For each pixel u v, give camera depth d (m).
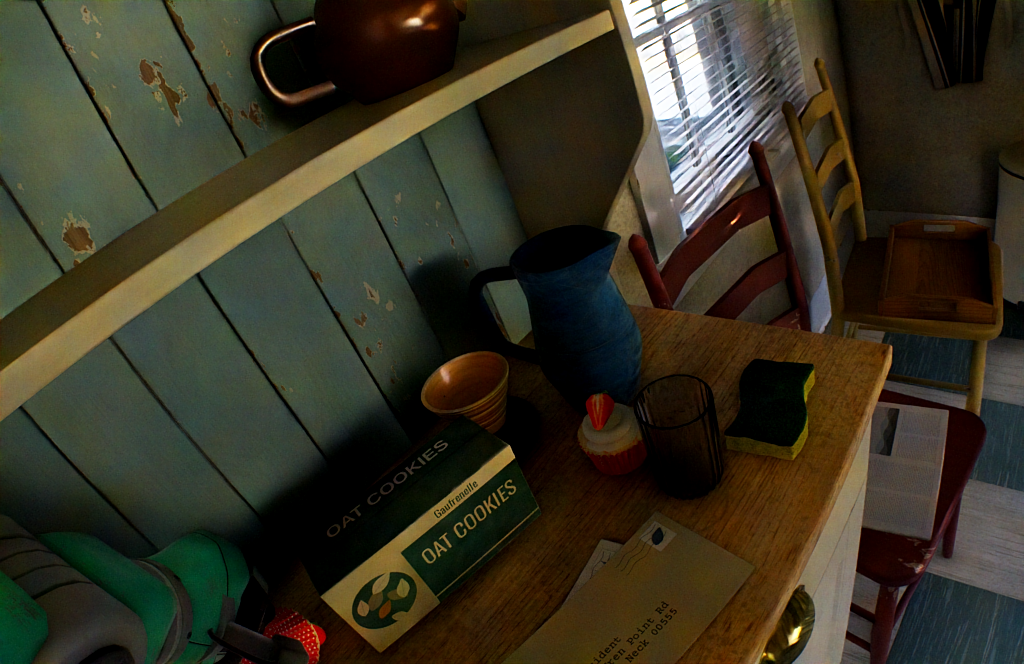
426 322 0.694
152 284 0.282
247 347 0.546
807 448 0.499
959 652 0.943
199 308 0.505
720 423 0.564
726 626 0.398
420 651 0.471
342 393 0.629
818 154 1.660
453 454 0.515
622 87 0.549
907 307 1.139
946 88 1.599
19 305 0.395
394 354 0.669
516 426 0.629
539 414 0.675
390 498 0.496
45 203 0.397
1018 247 1.466
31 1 0.354
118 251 0.369
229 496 0.551
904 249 1.330
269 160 0.418
